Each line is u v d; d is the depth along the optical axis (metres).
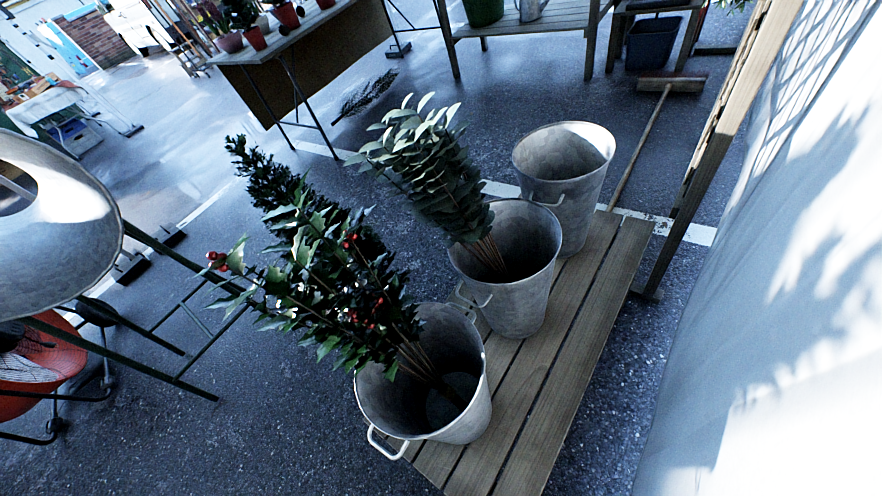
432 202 0.448
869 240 0.258
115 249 0.915
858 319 0.240
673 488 0.462
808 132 0.498
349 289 0.419
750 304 0.434
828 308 0.279
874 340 0.216
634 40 1.837
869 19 0.453
